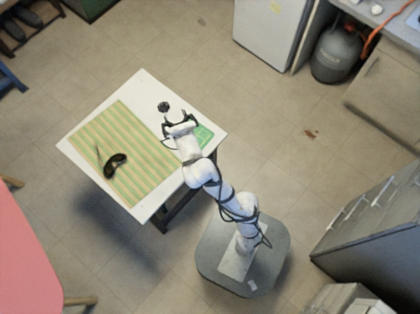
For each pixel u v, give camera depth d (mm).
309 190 2433
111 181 1697
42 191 2423
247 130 2590
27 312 1477
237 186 2441
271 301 2185
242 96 2689
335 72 2520
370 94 2294
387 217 1310
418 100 2064
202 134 1787
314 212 2380
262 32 2503
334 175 2472
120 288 2208
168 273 2240
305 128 2597
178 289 2207
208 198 2411
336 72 2520
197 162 1129
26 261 1549
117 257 2273
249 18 2484
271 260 1983
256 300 2187
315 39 2565
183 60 2800
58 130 2583
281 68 2671
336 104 2668
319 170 2484
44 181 2448
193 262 2264
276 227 2047
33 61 2791
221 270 1954
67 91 2698
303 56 2617
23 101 2666
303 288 2212
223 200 1230
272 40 2494
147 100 1858
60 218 2359
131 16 2950
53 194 2416
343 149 2541
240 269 1956
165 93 1873
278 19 2293
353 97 2427
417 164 1486
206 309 2168
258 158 2514
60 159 2505
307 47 2531
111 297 2189
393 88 2124
